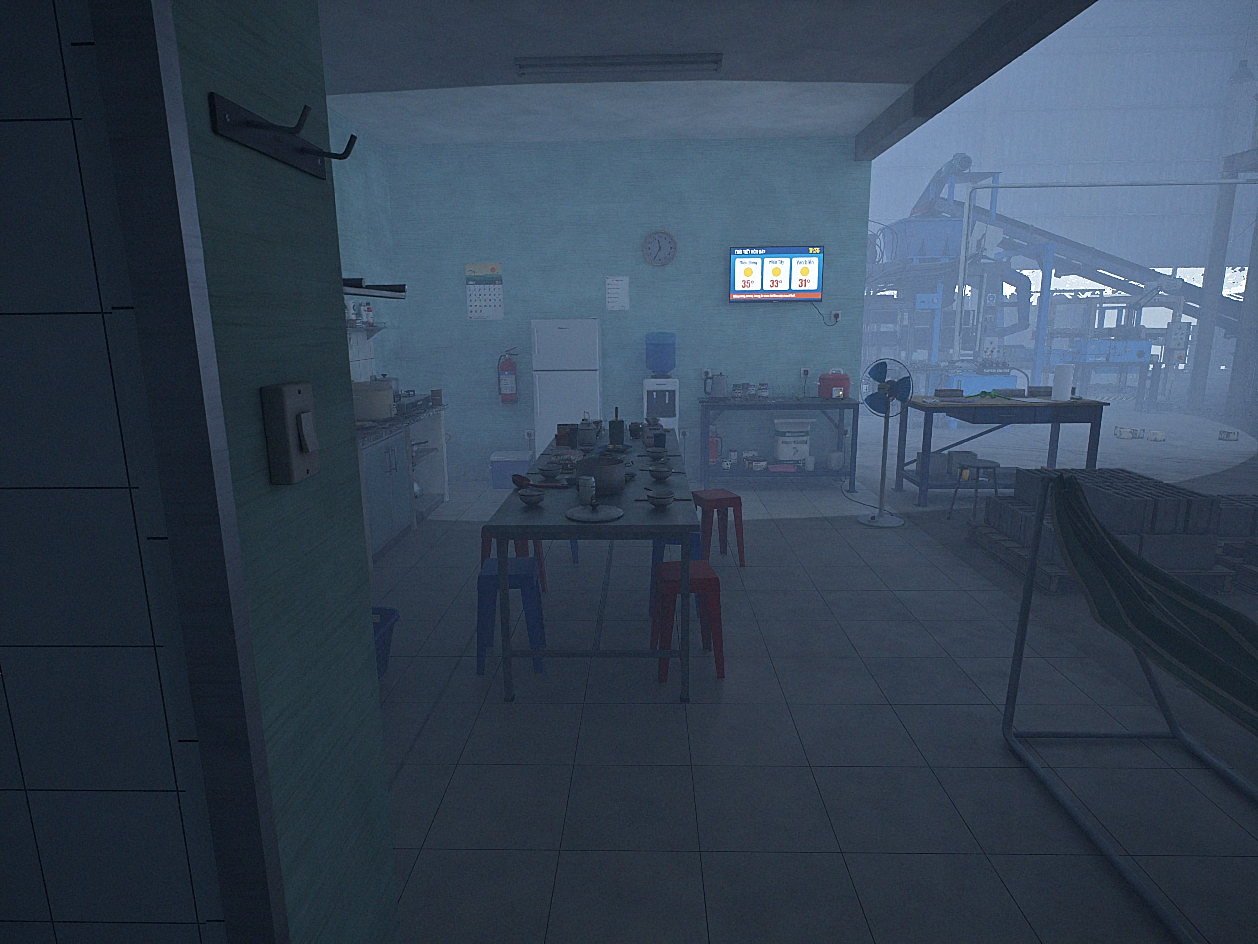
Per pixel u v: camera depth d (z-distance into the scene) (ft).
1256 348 39.527
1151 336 36.984
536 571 10.314
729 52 13.633
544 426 19.759
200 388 2.391
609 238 20.745
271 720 2.840
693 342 21.285
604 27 12.402
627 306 21.113
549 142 20.258
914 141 56.985
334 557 3.420
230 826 2.733
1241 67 42.816
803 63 14.268
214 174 2.486
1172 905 5.996
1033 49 55.422
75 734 3.710
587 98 16.351
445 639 11.189
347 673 3.559
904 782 7.622
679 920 5.904
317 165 3.216
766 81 15.324
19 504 3.461
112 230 2.389
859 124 18.822
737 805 7.292
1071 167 57.071
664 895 6.162
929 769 7.836
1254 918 5.858
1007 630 11.275
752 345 21.258
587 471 9.985
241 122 2.613
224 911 2.812
